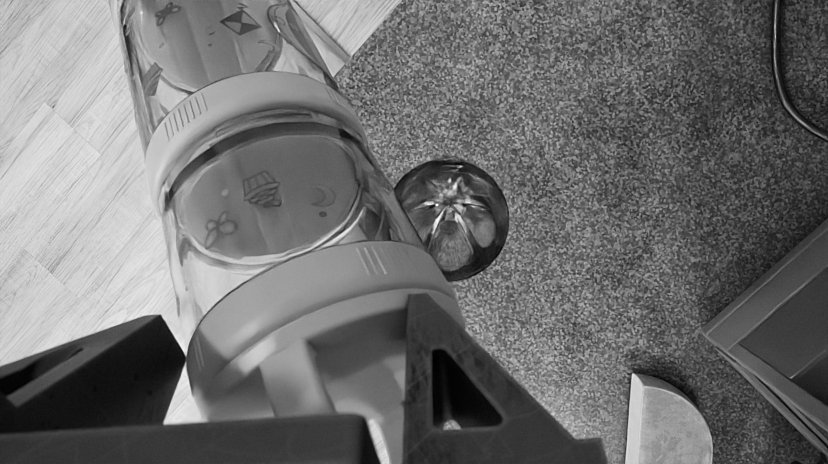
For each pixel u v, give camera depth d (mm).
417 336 110
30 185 1493
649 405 496
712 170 491
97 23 1415
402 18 489
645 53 480
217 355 117
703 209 496
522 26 483
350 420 67
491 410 97
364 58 496
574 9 478
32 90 1453
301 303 114
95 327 1542
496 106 495
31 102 1458
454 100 497
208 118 148
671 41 477
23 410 85
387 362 128
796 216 492
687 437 499
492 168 503
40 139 1472
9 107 1464
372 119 504
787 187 489
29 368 102
